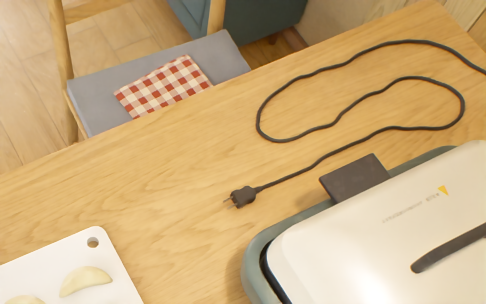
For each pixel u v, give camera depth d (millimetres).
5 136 1654
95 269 703
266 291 666
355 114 837
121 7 1835
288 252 625
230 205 780
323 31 1635
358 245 613
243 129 824
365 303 591
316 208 706
